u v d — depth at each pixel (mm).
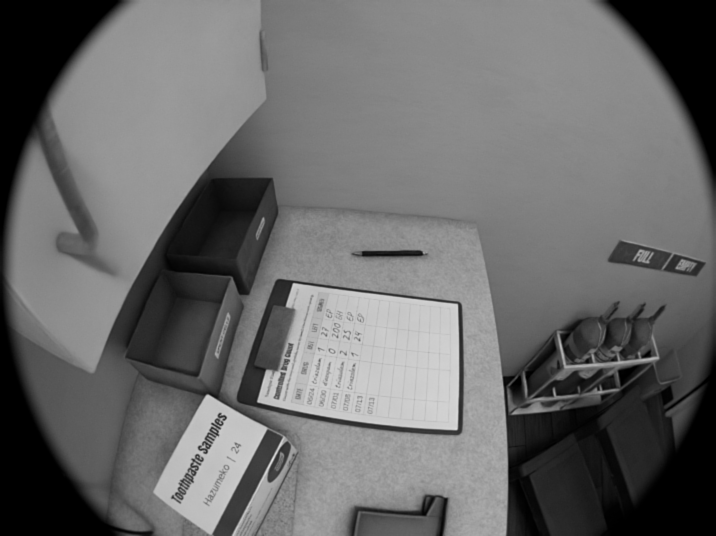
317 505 339
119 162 130
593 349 843
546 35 371
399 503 344
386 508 339
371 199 686
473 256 630
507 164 584
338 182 660
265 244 622
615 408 863
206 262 492
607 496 909
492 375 468
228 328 470
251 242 543
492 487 352
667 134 422
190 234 564
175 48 147
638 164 506
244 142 596
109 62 95
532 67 425
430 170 619
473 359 487
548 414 1254
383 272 596
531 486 887
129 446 348
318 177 654
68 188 72
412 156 600
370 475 371
